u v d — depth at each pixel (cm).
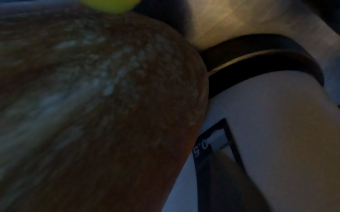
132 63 6.6
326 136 11.2
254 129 11.2
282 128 11.2
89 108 5.5
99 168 5.4
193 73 8.8
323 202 8.9
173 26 13.5
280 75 14.7
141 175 6.0
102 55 6.1
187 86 8.0
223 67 14.0
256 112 12.0
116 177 5.6
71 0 7.5
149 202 6.6
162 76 7.1
